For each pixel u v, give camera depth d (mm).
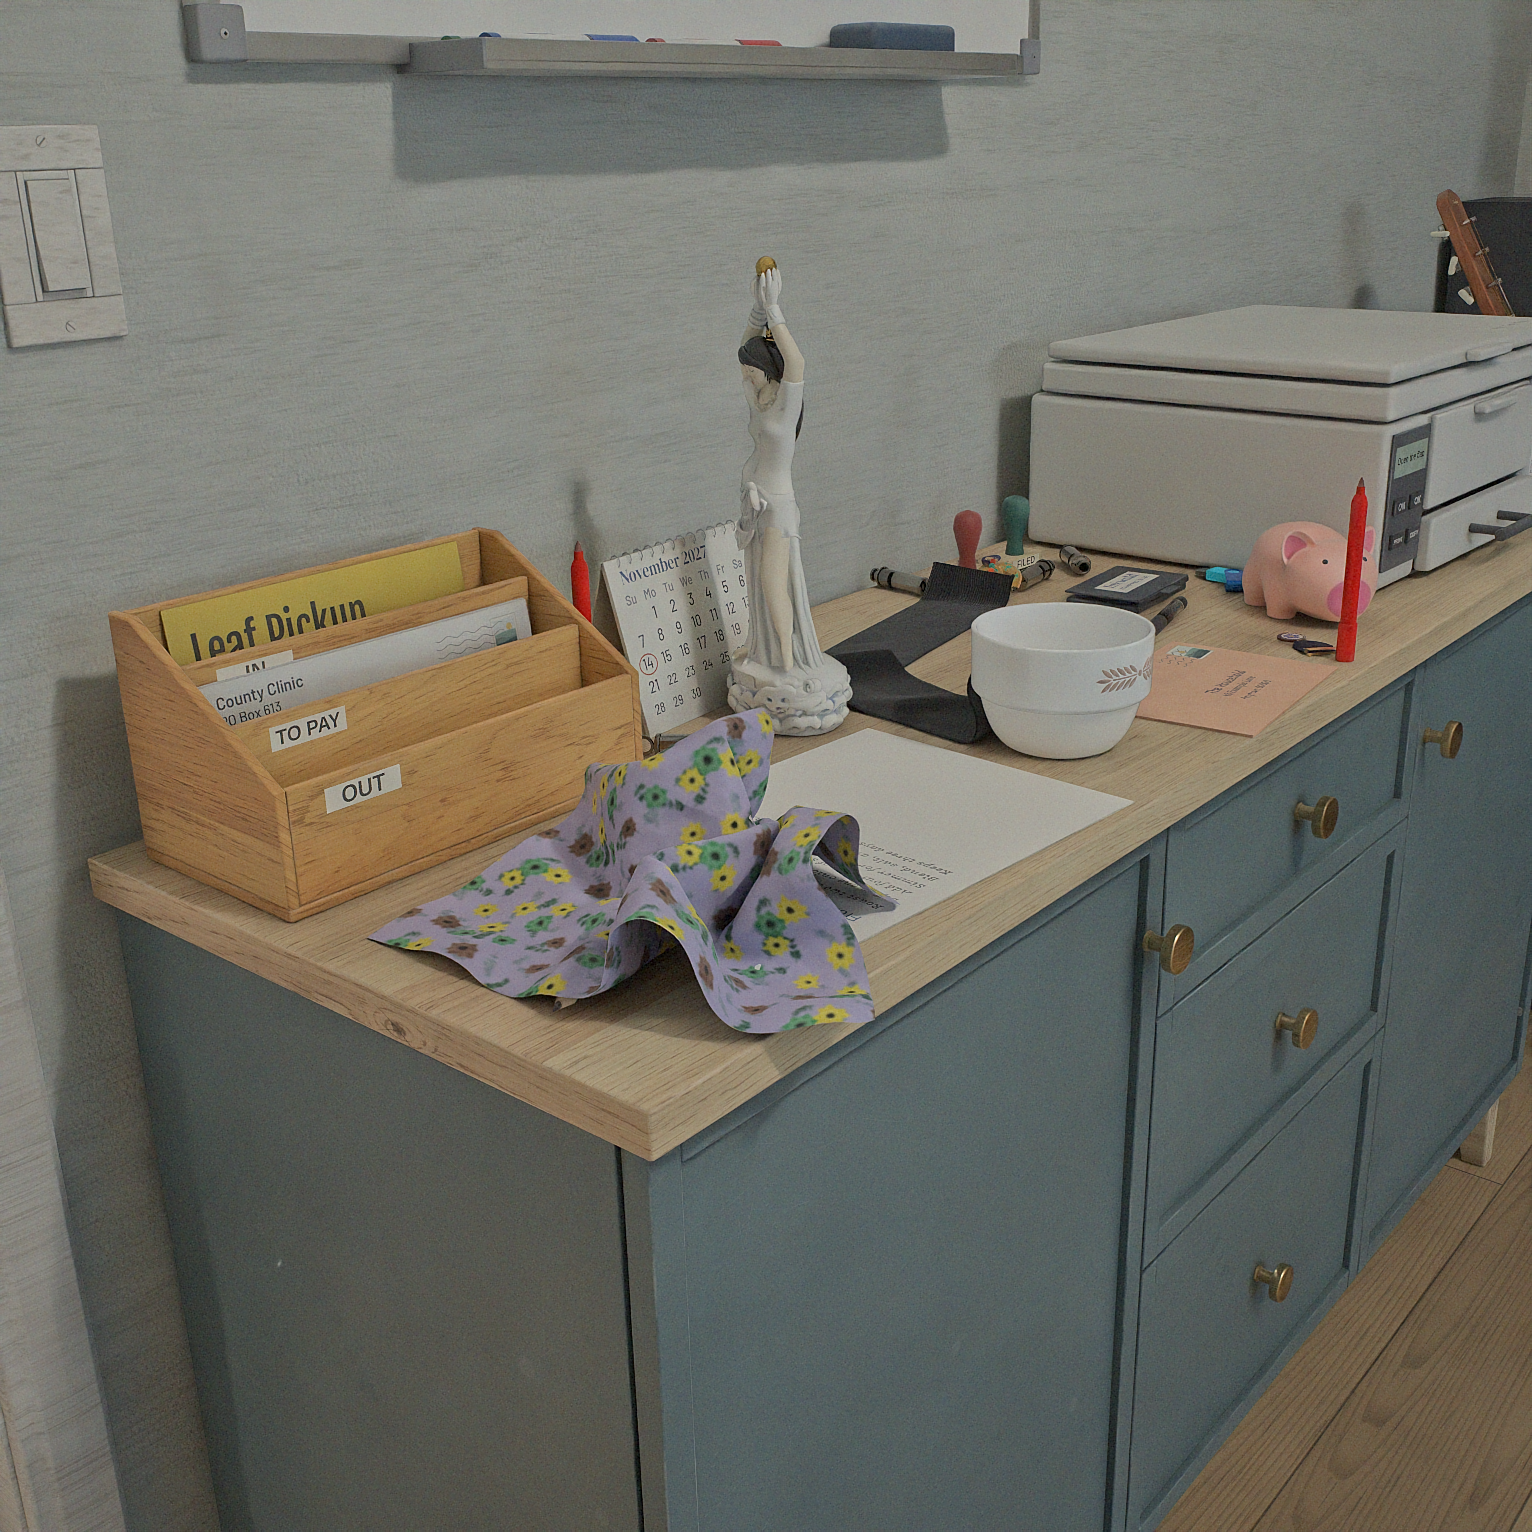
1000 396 1705
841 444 1522
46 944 1024
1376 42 2221
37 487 962
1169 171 1874
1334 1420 1670
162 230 989
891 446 1581
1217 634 1396
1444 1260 1899
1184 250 1937
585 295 1251
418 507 1173
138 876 985
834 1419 956
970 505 1703
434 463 1175
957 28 1509
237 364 1044
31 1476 1080
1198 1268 1349
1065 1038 1083
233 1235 1055
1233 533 1556
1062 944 1053
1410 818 1506
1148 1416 1331
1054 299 1746
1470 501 1586
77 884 1032
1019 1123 1058
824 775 1109
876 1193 941
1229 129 1961
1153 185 1853
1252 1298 1464
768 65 1228
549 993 815
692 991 836
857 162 1460
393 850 961
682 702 1218
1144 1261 1240
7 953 989
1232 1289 1420
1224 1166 1327
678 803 907
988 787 1082
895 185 1506
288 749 949
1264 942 1296
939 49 1396
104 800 1034
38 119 921
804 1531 956
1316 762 1323
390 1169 910
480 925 906
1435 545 1535
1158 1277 1268
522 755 1022
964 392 1655
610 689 1067
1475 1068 1885
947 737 1171
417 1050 839
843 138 1439
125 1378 1132
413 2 1073
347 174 1076
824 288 1460
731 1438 879
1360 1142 1597
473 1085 837
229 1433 1143
